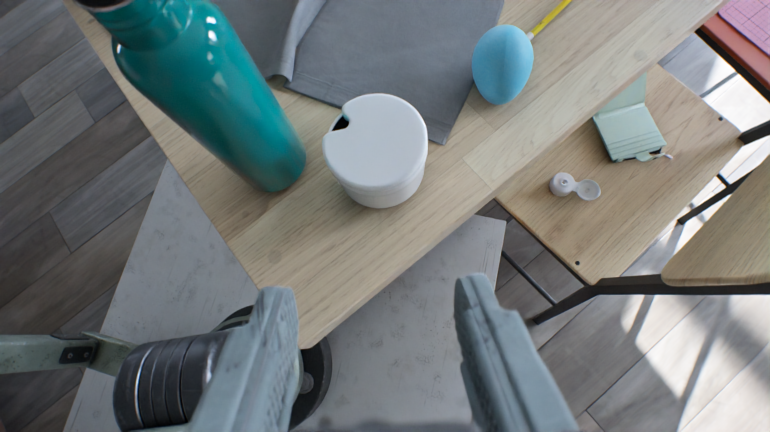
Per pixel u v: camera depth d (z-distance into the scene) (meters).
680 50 1.228
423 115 0.419
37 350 0.414
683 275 0.430
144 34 0.207
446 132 0.412
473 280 0.143
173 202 0.639
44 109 1.379
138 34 0.205
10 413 1.112
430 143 0.412
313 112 0.433
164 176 0.652
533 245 1.111
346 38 0.451
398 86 0.430
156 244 0.622
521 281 1.088
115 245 1.219
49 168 1.314
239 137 0.297
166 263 0.613
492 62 0.372
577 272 0.650
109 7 0.186
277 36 0.460
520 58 0.369
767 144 1.127
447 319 0.556
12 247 1.249
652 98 0.714
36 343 0.412
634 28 0.427
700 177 0.670
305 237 0.397
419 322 0.558
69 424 0.562
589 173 0.688
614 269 0.643
